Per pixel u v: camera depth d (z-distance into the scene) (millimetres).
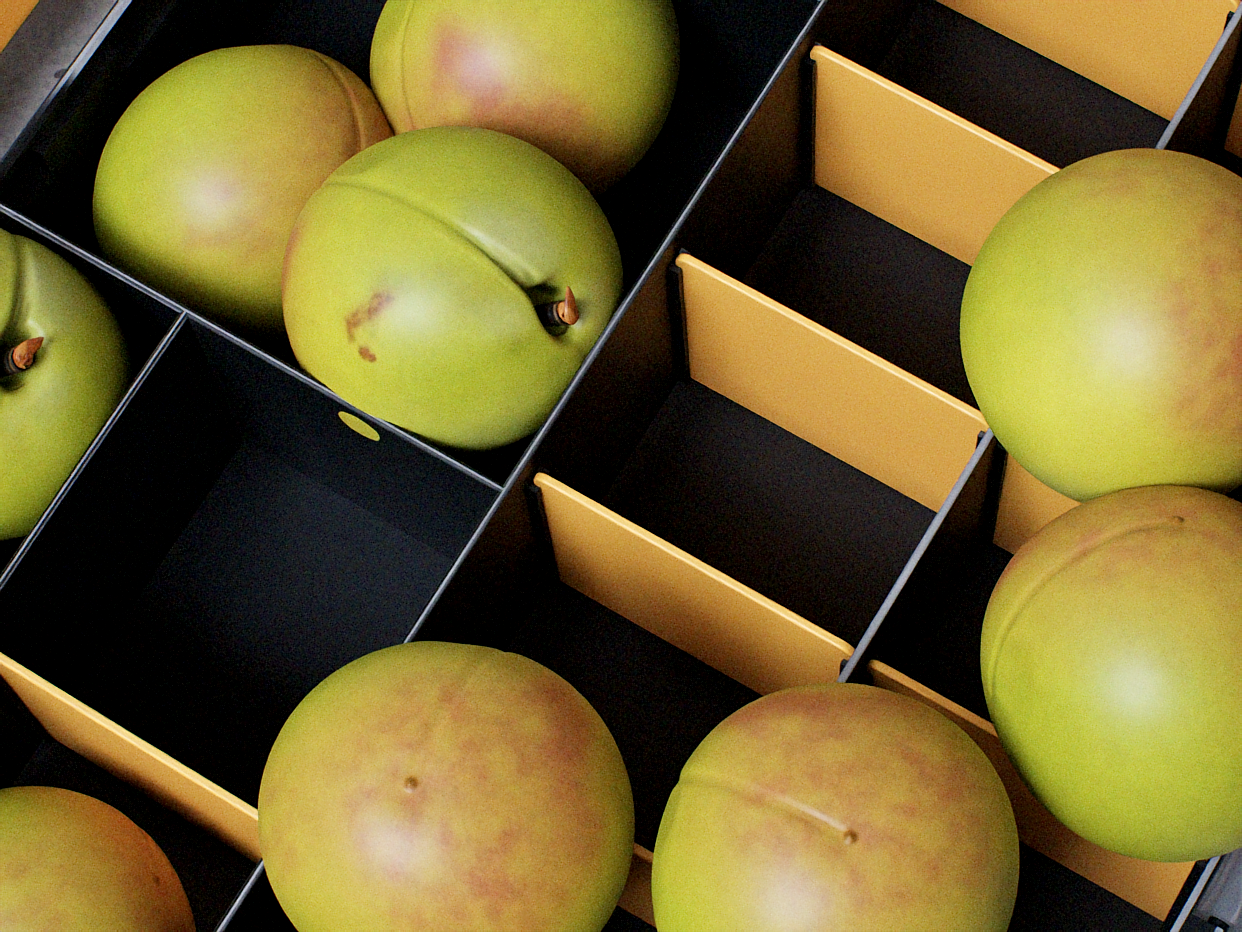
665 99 647
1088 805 532
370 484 641
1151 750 520
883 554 653
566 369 597
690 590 605
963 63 691
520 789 521
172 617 657
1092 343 540
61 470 598
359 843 520
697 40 671
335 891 524
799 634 590
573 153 636
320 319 593
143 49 654
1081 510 544
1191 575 522
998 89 689
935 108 620
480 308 583
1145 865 595
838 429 645
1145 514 534
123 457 613
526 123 630
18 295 596
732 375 653
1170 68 663
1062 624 526
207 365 629
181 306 608
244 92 627
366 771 522
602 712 645
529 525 617
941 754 520
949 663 645
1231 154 680
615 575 627
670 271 615
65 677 644
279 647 654
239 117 624
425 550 659
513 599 635
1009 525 638
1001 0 679
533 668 540
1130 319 537
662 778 640
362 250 588
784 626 591
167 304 608
